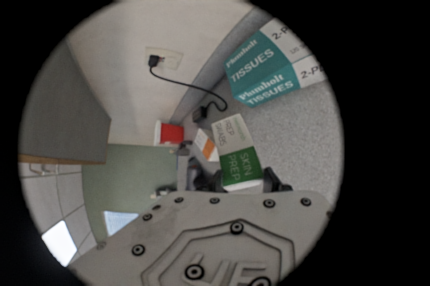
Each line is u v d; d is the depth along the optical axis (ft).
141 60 0.672
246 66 0.358
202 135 0.965
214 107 1.049
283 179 0.356
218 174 0.336
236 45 0.420
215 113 1.036
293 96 0.260
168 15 0.237
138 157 5.178
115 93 1.109
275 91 0.329
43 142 0.253
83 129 0.886
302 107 0.222
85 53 0.322
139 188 4.978
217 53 0.556
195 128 1.515
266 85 0.319
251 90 0.400
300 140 0.265
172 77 0.967
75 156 0.750
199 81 0.964
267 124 0.476
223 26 0.293
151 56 0.602
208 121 1.174
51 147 0.356
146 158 5.323
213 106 1.067
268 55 0.202
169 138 1.862
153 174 5.347
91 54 0.375
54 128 0.373
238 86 0.453
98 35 0.222
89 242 2.502
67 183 2.437
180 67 0.815
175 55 0.645
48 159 0.319
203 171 1.240
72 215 2.174
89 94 0.832
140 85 1.054
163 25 0.328
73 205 2.505
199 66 0.789
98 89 0.916
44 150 0.269
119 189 4.577
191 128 1.659
